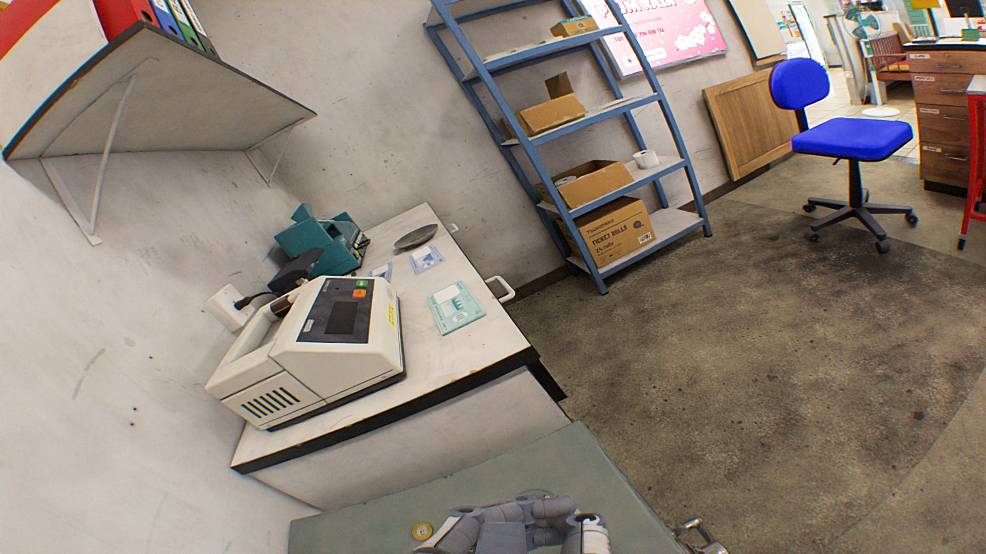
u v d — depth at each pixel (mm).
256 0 1014
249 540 279
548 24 1401
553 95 1455
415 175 1547
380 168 1493
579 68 1528
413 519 324
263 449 369
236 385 352
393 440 400
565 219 1446
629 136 1735
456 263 708
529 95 1529
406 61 1332
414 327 531
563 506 155
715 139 1880
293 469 382
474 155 1580
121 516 162
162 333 410
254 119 834
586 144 1694
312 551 297
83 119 279
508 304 1919
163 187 578
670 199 1951
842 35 2062
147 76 315
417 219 1279
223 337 548
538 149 1644
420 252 859
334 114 1346
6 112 168
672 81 1668
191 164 728
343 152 1422
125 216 436
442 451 429
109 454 207
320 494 415
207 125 658
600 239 1571
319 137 1367
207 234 675
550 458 353
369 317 460
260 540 293
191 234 615
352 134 1402
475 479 359
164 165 607
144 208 495
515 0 1263
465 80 1391
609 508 268
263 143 1179
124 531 150
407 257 859
